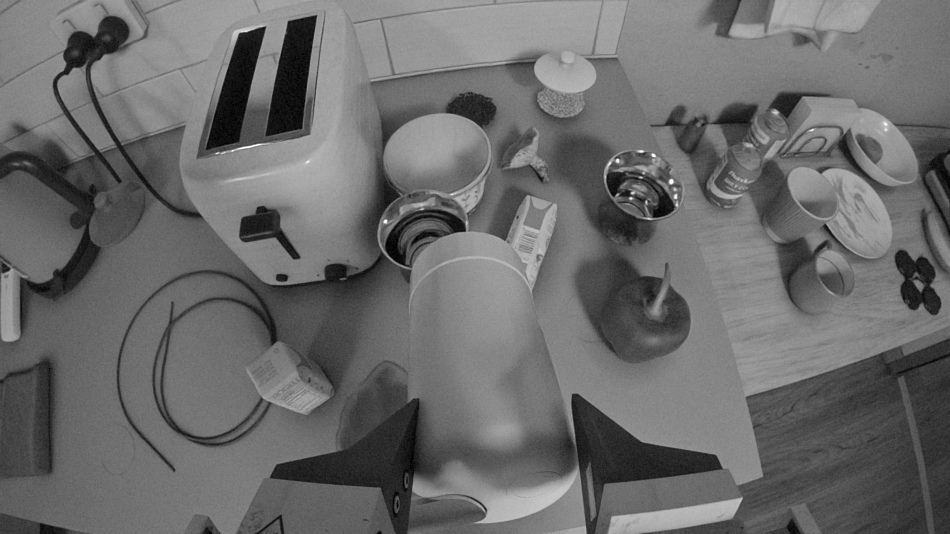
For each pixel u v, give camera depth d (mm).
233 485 393
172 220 531
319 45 371
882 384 1210
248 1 452
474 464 145
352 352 449
